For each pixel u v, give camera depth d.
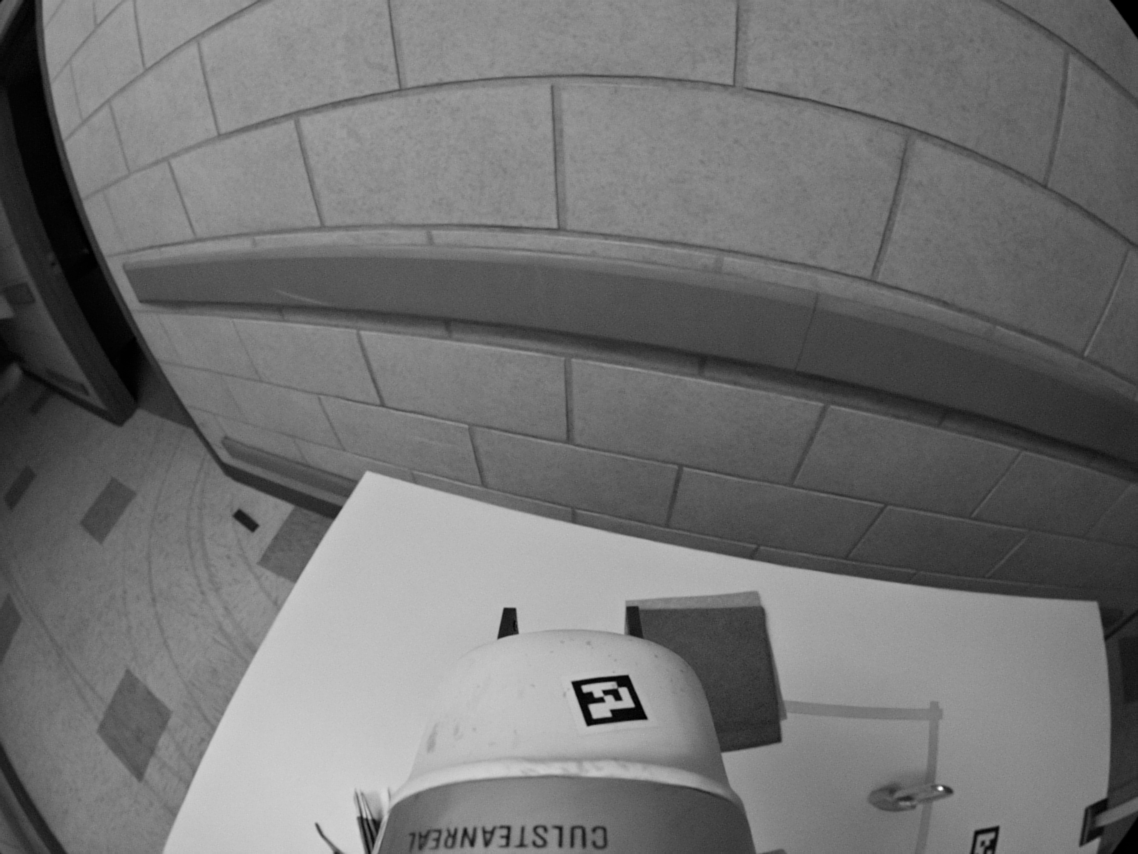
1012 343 0.458
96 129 0.605
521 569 0.514
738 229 0.520
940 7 0.237
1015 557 0.714
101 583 1.277
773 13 0.327
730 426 0.741
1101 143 0.213
